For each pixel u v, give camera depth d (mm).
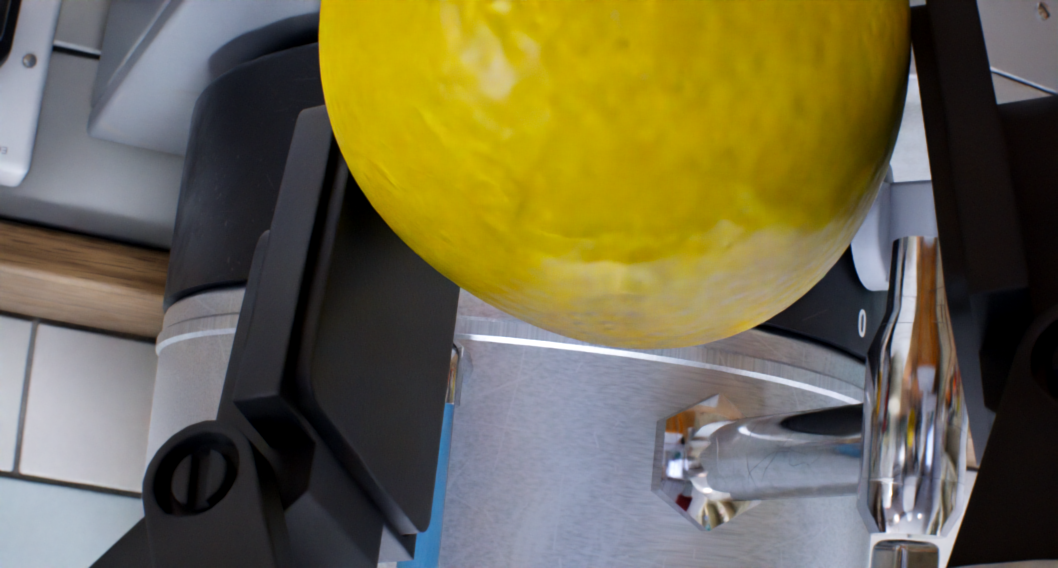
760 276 137
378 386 155
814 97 127
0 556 686
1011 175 136
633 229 129
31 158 625
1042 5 492
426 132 128
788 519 433
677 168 125
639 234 129
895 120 140
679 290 135
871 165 138
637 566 405
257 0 451
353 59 131
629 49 120
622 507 407
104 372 725
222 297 451
